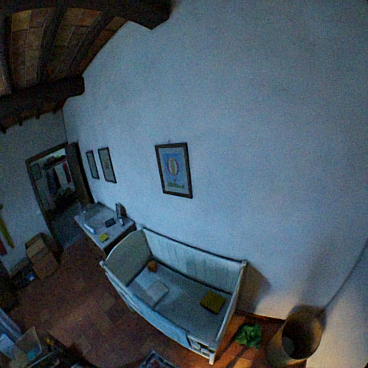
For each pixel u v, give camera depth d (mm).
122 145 1396
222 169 904
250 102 669
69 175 4893
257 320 1182
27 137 1725
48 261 1893
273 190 756
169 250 1519
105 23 694
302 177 628
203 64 720
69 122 2238
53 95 1148
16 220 1544
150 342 1156
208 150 913
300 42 378
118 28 889
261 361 730
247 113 700
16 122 1363
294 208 704
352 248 456
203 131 885
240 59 602
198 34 651
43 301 1296
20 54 369
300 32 349
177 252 1448
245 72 619
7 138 1268
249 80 625
